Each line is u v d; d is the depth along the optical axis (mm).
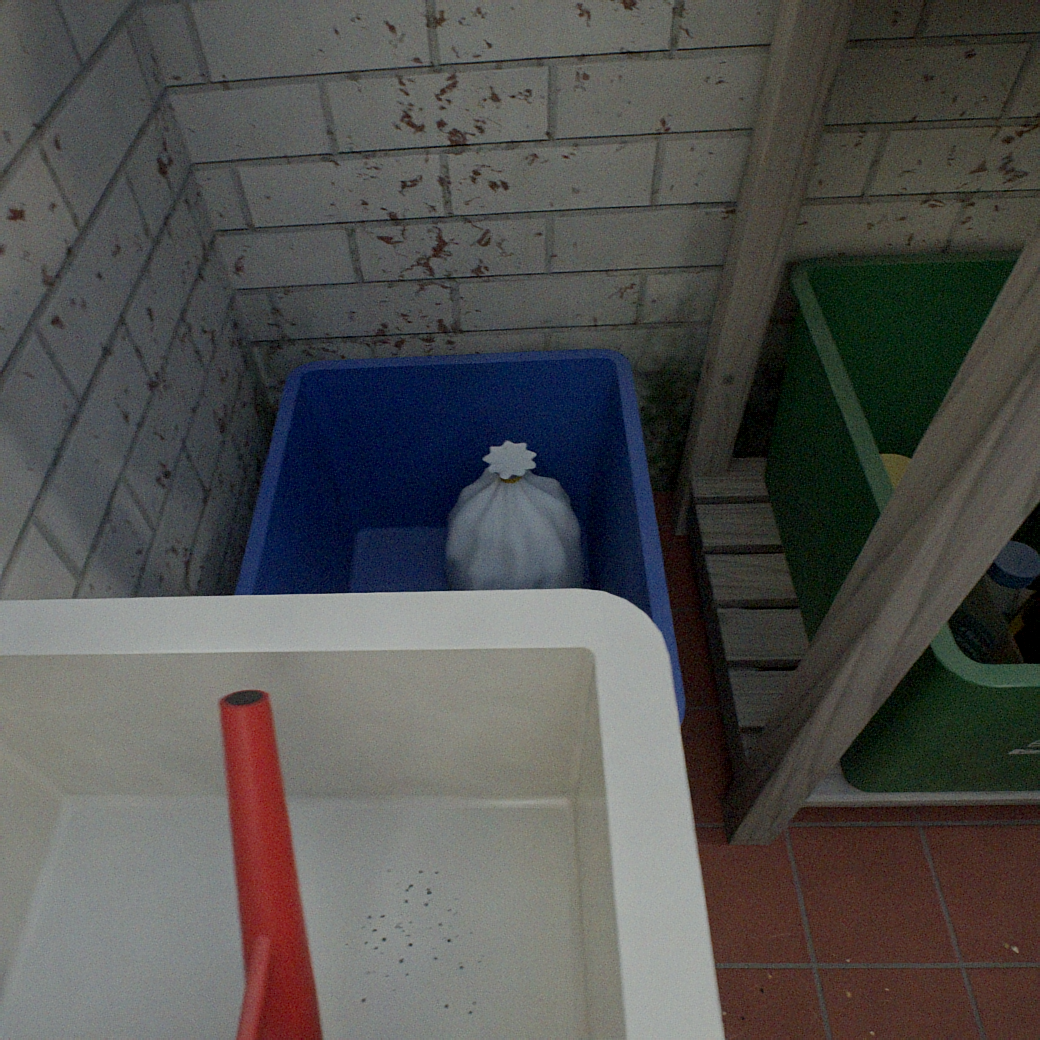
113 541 647
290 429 929
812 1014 784
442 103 766
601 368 967
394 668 343
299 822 465
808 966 810
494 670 342
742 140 785
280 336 995
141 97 706
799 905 845
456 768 430
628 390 916
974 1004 776
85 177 610
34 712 389
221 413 895
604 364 961
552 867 439
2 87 508
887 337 888
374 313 964
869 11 690
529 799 460
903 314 865
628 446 864
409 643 330
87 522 608
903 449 1010
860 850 874
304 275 924
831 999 790
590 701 344
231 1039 400
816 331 764
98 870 457
